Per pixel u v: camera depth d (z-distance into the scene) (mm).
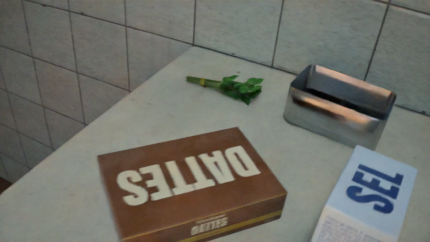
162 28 713
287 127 521
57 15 819
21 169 1284
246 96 575
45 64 925
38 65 940
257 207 364
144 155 397
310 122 507
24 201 385
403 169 309
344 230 274
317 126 504
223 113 536
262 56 652
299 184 436
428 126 549
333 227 278
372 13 535
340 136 492
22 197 389
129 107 532
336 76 546
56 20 828
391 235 254
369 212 269
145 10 709
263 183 377
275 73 638
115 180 366
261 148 482
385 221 263
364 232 264
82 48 837
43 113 1040
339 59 593
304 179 443
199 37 688
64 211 380
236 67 645
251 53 658
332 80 552
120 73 824
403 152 496
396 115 566
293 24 598
